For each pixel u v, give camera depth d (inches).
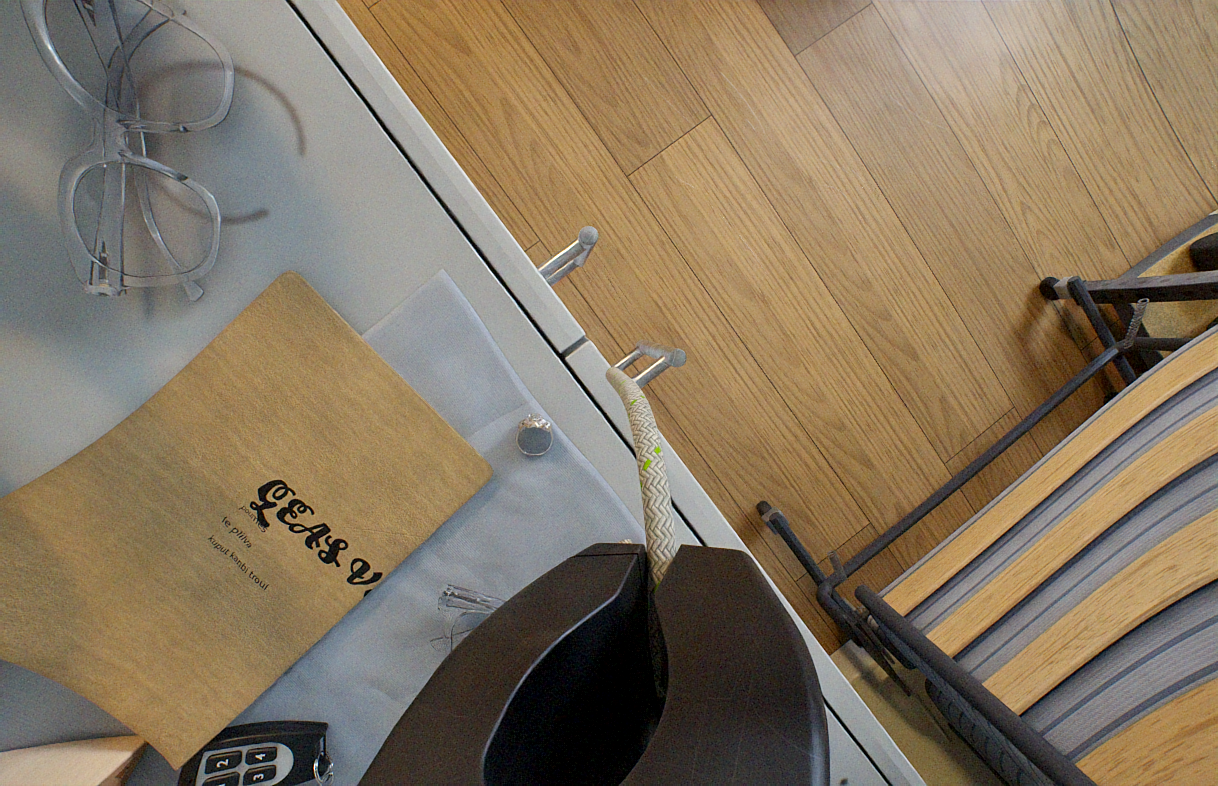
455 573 13.50
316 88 12.20
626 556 5.65
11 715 12.63
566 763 4.67
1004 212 48.29
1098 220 49.51
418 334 12.91
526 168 43.08
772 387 47.04
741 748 3.43
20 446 12.16
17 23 11.62
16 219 11.81
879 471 48.89
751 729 3.55
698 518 14.24
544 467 13.53
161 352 12.27
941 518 50.05
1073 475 31.47
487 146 42.58
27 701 12.63
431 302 12.88
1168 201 50.15
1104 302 47.23
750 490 47.58
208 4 11.83
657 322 45.35
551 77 42.72
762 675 3.95
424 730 3.73
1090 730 21.29
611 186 43.98
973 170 47.59
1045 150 48.29
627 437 13.83
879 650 34.11
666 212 44.68
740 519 47.70
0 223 11.80
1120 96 48.68
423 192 12.69
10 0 11.60
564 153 43.33
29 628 12.29
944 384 48.95
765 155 45.27
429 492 13.10
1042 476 31.92
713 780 3.27
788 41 44.70
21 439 12.15
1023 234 48.69
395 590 13.36
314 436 12.66
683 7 43.46
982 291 48.65
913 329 48.14
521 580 13.72
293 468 12.66
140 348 12.21
